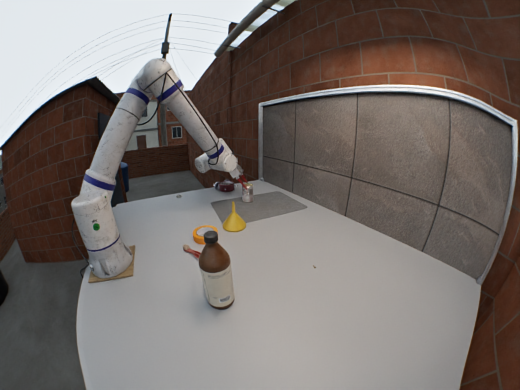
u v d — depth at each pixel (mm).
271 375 254
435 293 355
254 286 523
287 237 795
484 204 285
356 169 871
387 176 725
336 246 713
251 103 1811
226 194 1338
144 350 264
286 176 1402
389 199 730
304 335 353
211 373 250
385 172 731
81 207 382
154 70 512
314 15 849
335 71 887
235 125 2256
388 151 698
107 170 566
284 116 1293
